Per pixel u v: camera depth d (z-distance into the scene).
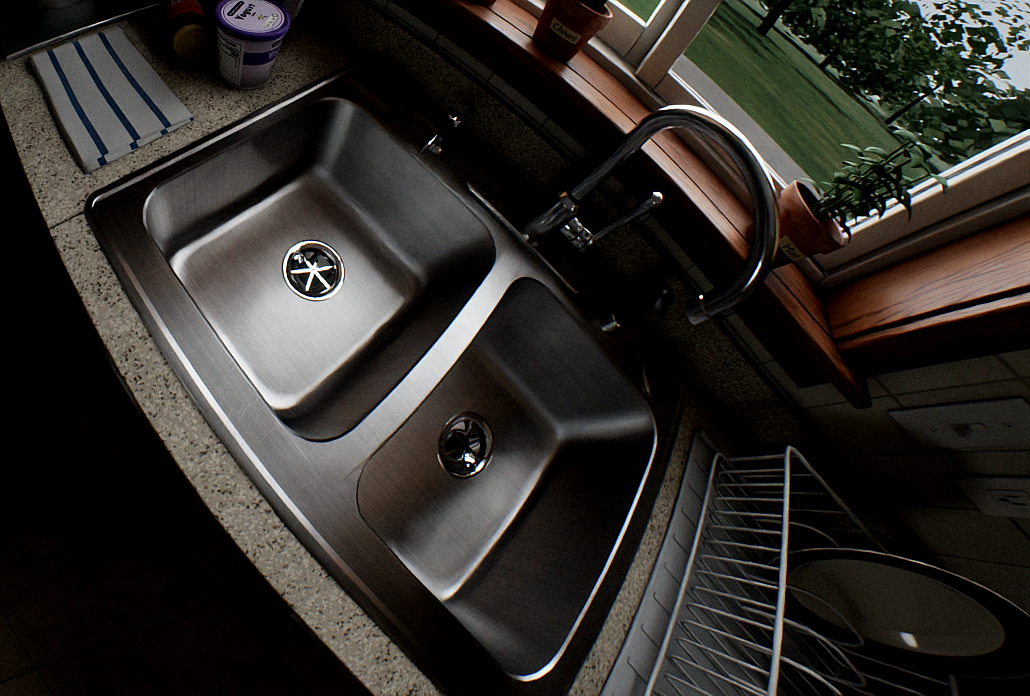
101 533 0.711
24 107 0.575
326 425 0.349
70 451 0.873
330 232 0.658
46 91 0.590
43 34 0.686
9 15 0.731
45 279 1.247
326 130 0.664
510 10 0.472
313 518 0.241
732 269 0.207
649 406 0.242
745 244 0.193
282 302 0.572
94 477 0.828
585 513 0.212
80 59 0.647
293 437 0.297
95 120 0.556
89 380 1.031
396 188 0.585
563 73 0.377
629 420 0.262
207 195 0.582
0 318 1.132
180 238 0.619
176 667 0.428
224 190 0.605
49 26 0.704
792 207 0.142
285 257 0.623
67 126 0.543
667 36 0.303
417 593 0.172
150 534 0.723
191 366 0.345
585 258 0.411
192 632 0.510
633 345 0.306
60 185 0.485
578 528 0.201
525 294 0.416
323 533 0.230
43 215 0.454
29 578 0.577
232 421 0.309
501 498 0.325
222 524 0.241
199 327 0.373
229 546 0.705
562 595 0.140
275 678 0.401
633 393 0.266
